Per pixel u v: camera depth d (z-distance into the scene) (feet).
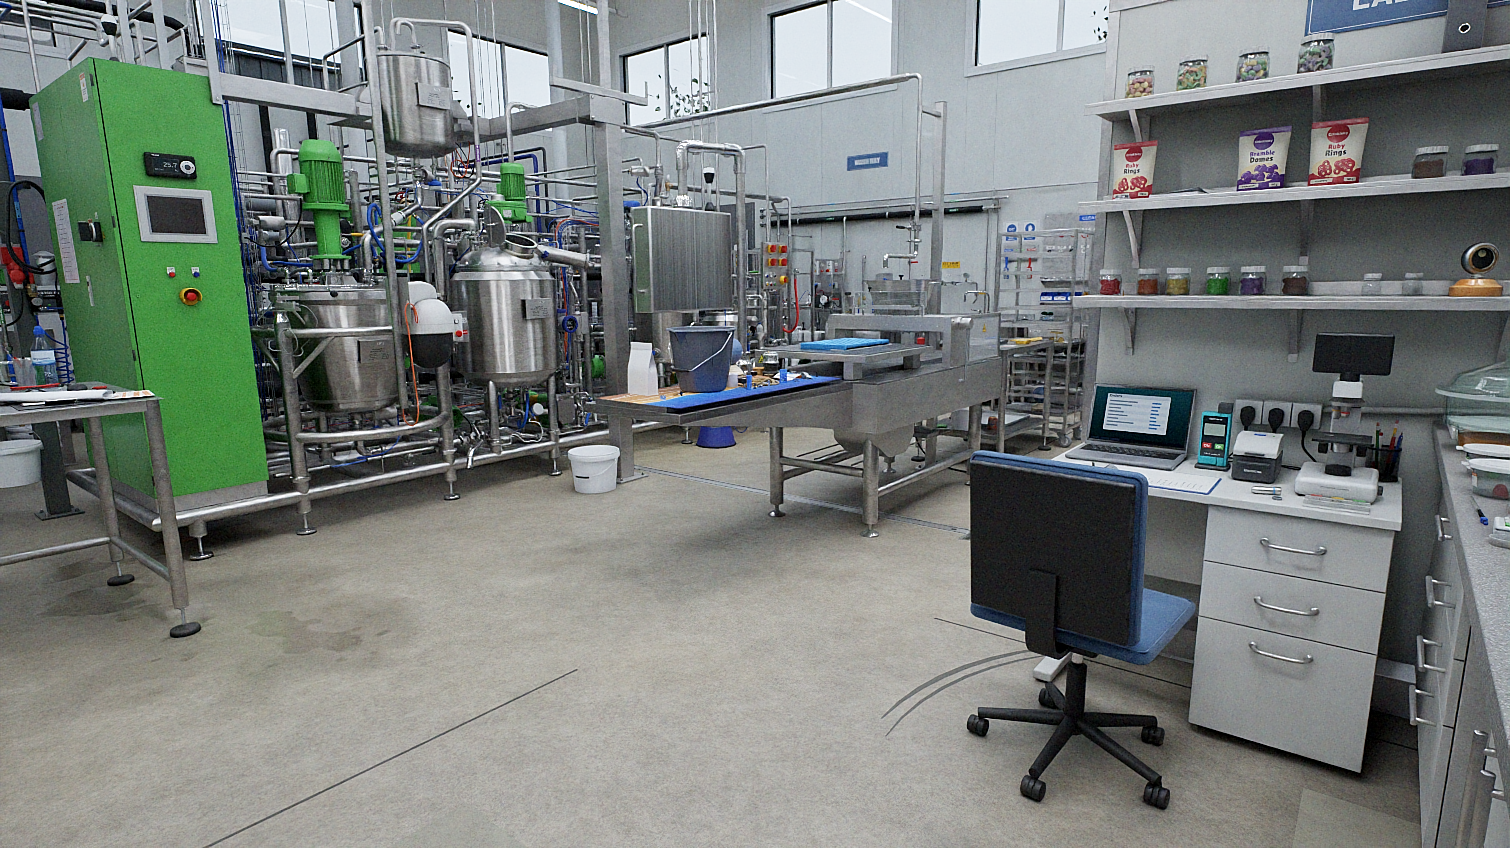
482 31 35.580
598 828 6.449
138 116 11.839
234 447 13.294
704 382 11.139
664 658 9.361
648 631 10.094
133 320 12.053
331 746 7.649
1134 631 6.089
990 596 6.778
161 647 9.813
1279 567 7.022
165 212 12.198
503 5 36.290
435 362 14.137
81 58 25.118
